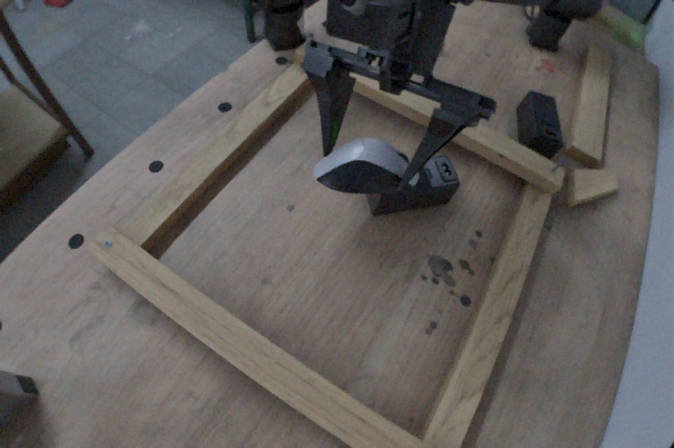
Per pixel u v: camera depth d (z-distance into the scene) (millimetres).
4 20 851
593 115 482
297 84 453
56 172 1403
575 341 341
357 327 332
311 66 287
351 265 361
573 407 310
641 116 525
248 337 286
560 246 393
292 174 408
